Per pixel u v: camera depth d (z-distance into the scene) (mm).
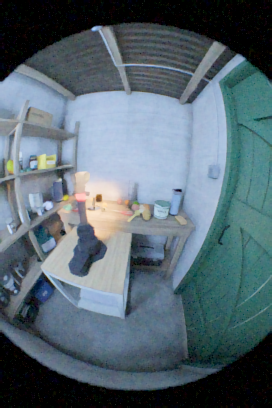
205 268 633
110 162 1085
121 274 454
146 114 858
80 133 966
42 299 515
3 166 337
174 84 511
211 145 571
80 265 409
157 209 869
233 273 333
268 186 207
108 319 608
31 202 691
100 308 623
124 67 332
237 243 374
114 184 1172
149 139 966
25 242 622
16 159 336
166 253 1295
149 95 753
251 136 243
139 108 834
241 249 334
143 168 1085
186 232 819
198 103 586
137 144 996
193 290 652
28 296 445
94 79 483
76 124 877
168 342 369
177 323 561
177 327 517
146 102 796
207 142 617
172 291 950
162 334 466
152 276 1171
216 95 313
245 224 339
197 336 273
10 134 259
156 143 976
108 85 623
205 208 687
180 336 409
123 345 354
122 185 1169
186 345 288
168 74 386
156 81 524
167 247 1341
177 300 829
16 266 403
